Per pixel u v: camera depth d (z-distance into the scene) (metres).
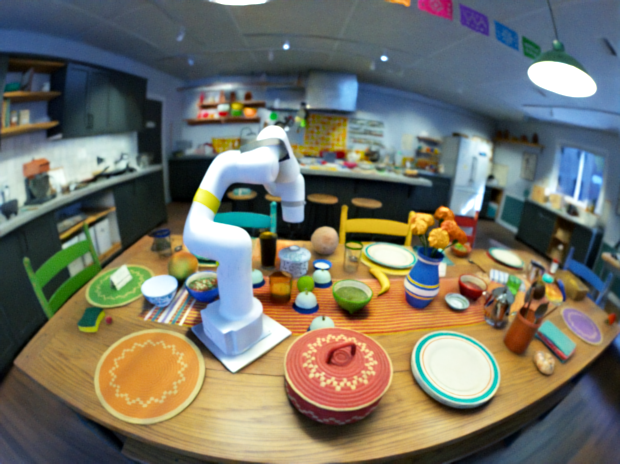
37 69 0.889
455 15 1.296
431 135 4.971
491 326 0.652
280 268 0.913
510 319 0.673
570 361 0.413
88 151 2.134
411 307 0.768
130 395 0.375
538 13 0.654
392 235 3.215
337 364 0.423
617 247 0.951
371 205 2.507
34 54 0.684
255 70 4.066
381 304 0.783
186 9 1.526
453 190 4.695
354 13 1.746
